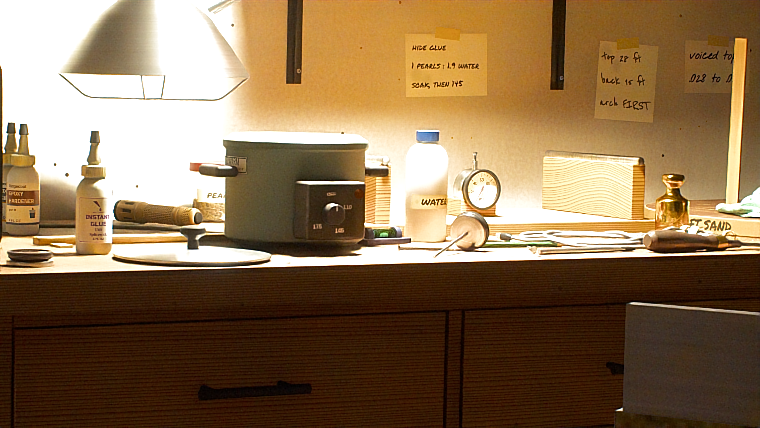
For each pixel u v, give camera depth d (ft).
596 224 8.887
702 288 7.891
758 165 10.928
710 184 10.777
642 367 4.556
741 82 9.849
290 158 7.521
